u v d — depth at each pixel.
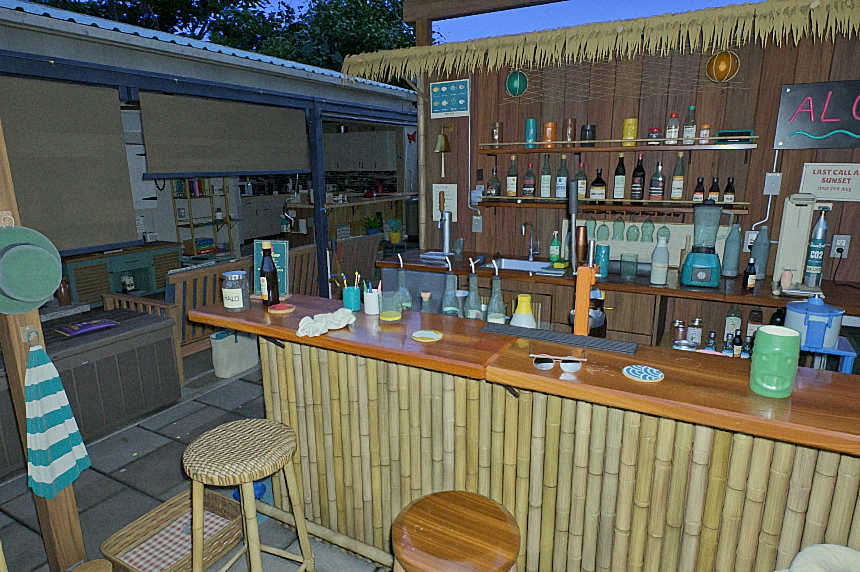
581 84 3.241
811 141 2.743
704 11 2.202
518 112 3.467
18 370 1.699
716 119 2.940
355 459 1.990
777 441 1.284
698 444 1.370
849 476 1.218
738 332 2.790
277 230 11.079
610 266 3.055
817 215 2.812
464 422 1.722
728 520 1.374
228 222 7.009
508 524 1.208
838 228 2.782
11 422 2.650
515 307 3.127
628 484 1.485
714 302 3.144
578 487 1.561
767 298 2.484
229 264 4.009
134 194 5.976
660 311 2.851
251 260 4.197
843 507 1.238
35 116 2.677
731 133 2.802
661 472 1.430
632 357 1.372
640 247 3.275
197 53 6.475
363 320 1.718
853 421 1.027
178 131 3.383
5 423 2.627
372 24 20.855
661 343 3.085
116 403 3.120
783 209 2.629
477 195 3.666
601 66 3.165
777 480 1.296
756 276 2.849
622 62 3.106
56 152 2.780
